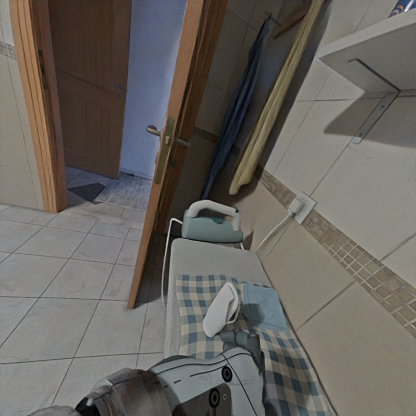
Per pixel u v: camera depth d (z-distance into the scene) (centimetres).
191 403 10.1
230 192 94.4
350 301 38.0
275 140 79.8
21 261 114.7
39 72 108.1
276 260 61.8
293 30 87.5
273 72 97.2
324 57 37.9
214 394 10.8
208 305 40.8
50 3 158.5
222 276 50.0
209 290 44.4
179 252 51.7
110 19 166.3
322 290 44.0
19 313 94.1
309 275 48.3
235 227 65.2
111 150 223.7
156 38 198.9
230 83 123.8
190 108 127.5
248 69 105.3
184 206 173.5
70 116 200.9
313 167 55.6
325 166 51.4
